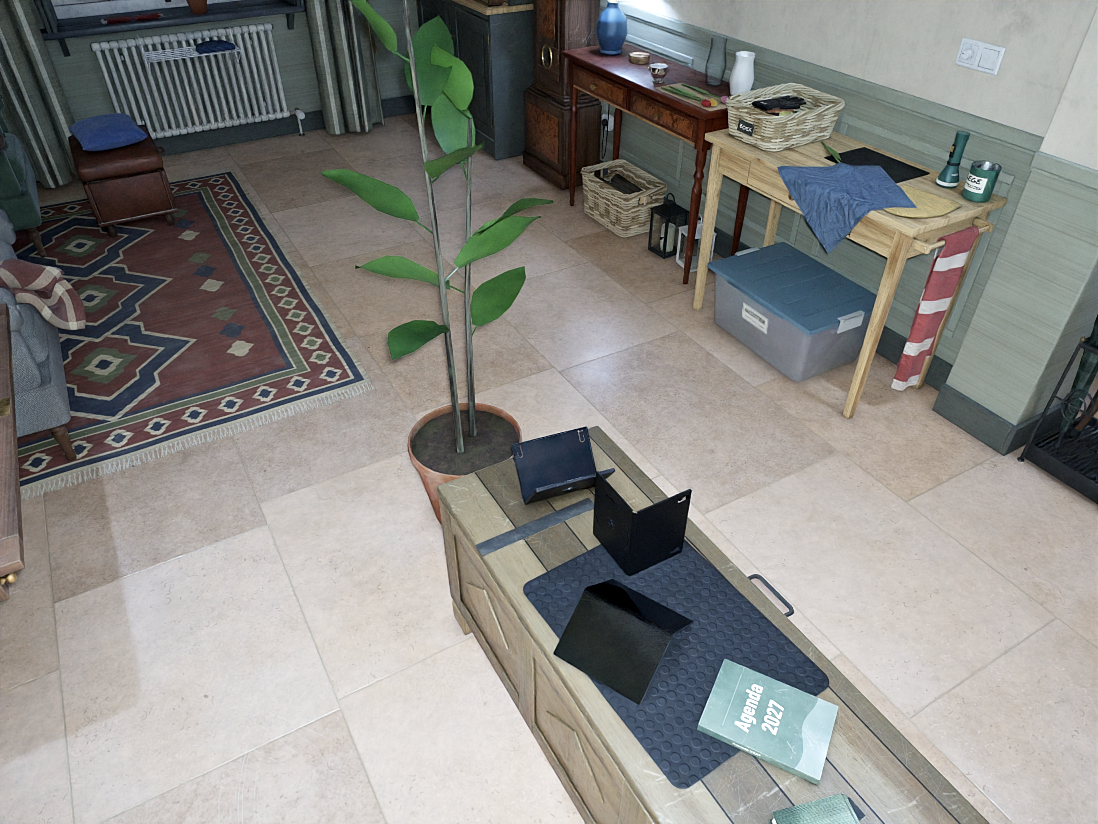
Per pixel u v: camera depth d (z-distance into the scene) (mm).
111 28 4321
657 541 1604
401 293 3546
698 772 1301
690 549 1685
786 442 2726
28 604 2184
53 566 2292
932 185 2572
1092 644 2078
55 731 1888
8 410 1654
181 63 4598
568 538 1714
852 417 2835
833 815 1216
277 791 1773
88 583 2242
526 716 1777
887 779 1294
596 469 1889
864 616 2148
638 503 1798
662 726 1365
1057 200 2266
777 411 2863
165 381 3006
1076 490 2512
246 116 4969
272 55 4827
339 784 1786
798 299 2957
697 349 3184
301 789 1777
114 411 2860
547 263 3771
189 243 3932
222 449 2701
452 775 1802
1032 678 1997
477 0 4468
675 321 3354
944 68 2559
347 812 1736
